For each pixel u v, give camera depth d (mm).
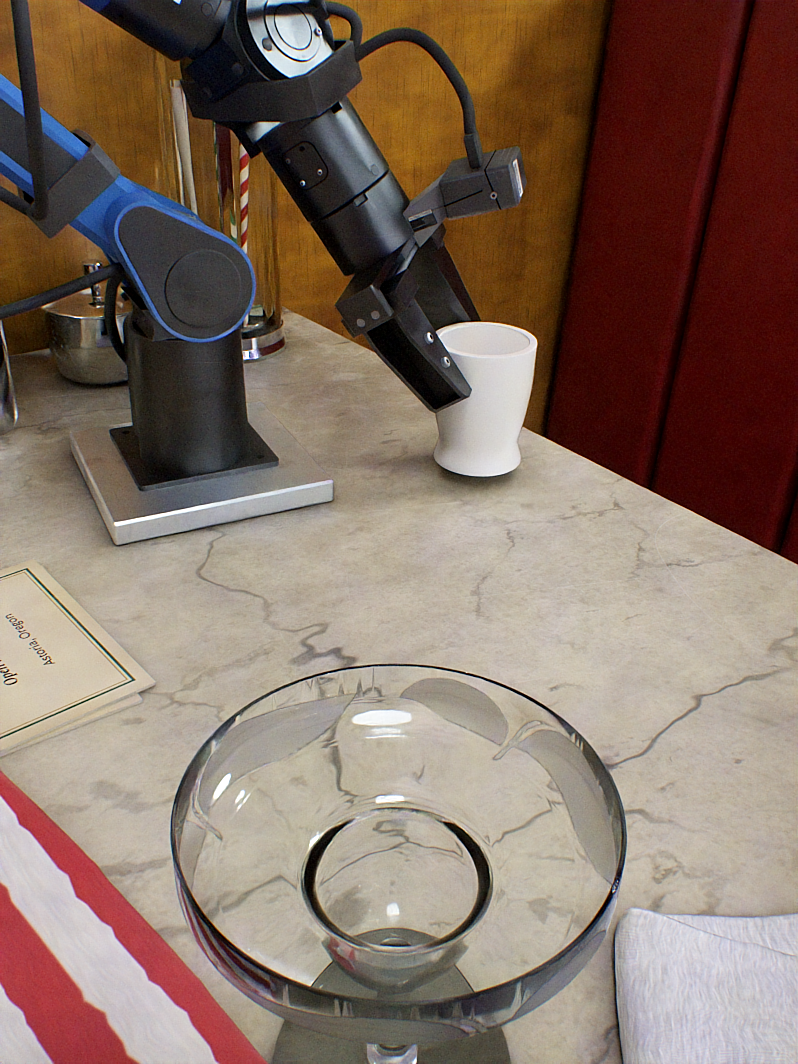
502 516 635
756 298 1026
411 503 647
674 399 1137
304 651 511
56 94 793
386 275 573
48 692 474
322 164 567
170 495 616
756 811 424
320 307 1029
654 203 1097
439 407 621
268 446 668
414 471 685
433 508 642
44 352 860
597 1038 335
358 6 918
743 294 1037
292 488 628
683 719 473
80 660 496
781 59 948
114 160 842
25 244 826
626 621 540
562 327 1250
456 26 990
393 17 944
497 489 666
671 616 545
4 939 353
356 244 589
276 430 699
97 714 464
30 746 448
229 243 563
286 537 607
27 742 447
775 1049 312
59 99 796
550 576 576
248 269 575
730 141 1009
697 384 1107
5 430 716
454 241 1101
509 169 555
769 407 1043
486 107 1053
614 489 669
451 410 639
